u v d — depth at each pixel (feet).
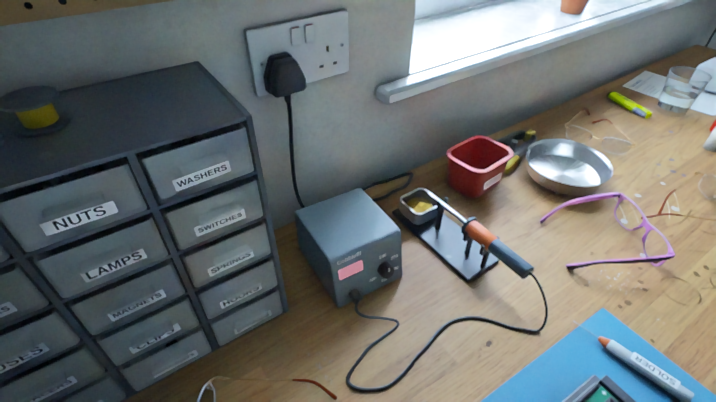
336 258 1.701
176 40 1.486
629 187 2.505
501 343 1.713
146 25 1.407
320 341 1.714
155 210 1.169
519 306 1.852
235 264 1.460
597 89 3.514
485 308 1.842
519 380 1.589
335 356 1.664
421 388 1.569
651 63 4.099
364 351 1.668
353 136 2.266
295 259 2.052
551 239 2.169
